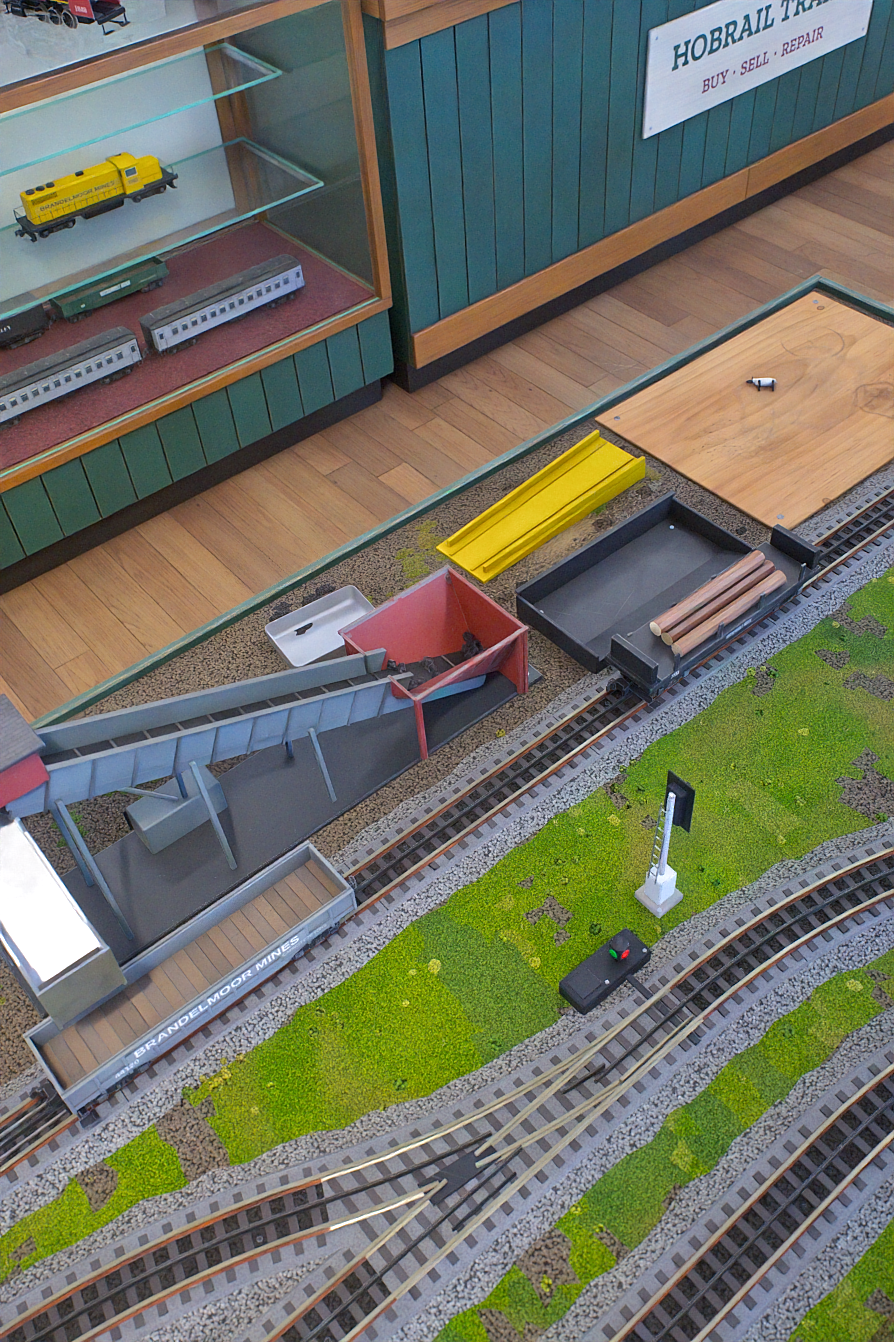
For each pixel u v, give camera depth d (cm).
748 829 107.4
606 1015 95.4
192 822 109.2
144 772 94.3
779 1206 85.1
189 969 95.3
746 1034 94.3
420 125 245.8
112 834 110.8
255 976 94.8
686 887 103.7
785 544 123.4
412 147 247.5
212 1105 93.0
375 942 101.4
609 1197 86.9
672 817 94.2
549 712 117.2
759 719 115.9
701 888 103.6
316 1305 82.2
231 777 113.8
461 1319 82.1
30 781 86.3
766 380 150.7
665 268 326.2
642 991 96.3
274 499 268.7
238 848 108.3
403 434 282.4
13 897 87.8
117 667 236.2
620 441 146.4
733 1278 82.0
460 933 101.9
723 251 330.4
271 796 112.0
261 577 251.6
